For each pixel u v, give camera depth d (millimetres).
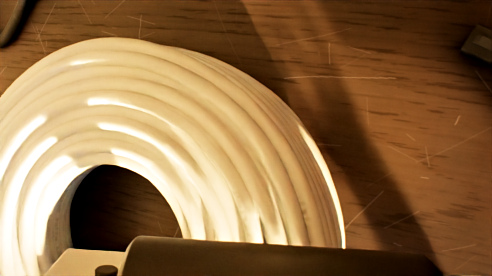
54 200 230
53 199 229
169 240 106
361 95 218
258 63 236
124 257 100
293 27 230
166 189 195
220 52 244
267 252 100
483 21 200
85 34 277
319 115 224
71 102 210
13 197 225
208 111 189
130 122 200
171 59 197
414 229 208
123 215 264
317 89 225
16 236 227
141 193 260
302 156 188
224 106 185
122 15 267
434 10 207
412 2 210
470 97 201
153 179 198
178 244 104
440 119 205
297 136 196
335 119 222
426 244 206
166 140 193
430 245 205
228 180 182
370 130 216
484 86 199
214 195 185
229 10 243
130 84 200
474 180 199
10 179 223
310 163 193
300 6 229
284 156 179
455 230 202
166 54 198
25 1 287
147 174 199
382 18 215
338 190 220
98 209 270
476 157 199
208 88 188
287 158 178
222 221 183
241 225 182
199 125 188
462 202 201
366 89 217
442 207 204
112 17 270
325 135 223
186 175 192
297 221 174
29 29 293
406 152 210
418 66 209
